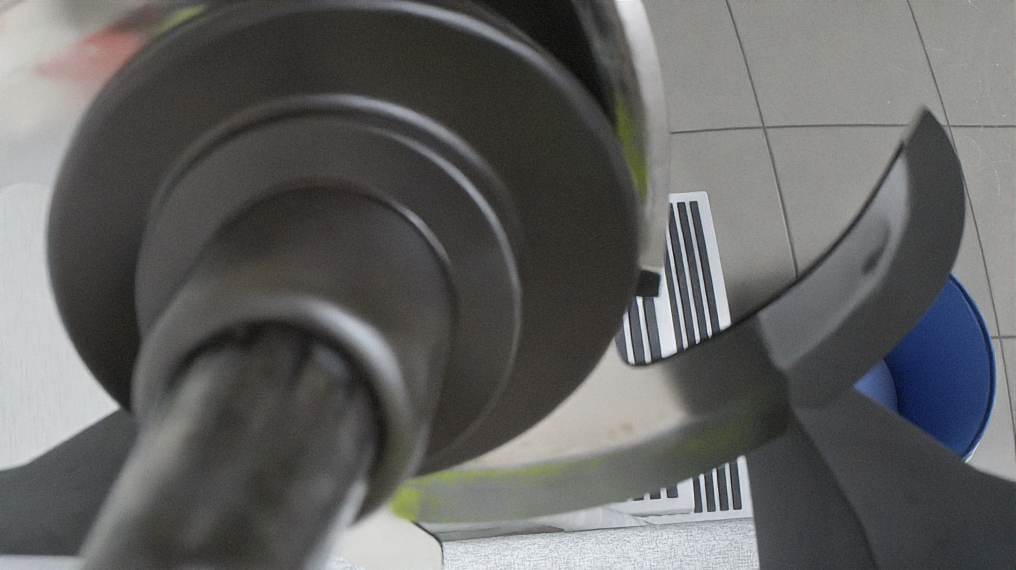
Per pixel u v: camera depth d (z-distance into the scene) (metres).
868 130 1.027
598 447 0.100
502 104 0.071
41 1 0.072
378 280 0.061
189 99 0.074
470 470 0.106
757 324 0.085
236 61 0.071
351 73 0.071
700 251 0.922
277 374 0.054
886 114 1.015
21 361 0.593
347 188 0.073
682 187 1.127
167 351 0.061
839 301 0.080
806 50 1.054
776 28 1.068
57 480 0.102
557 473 0.104
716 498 0.920
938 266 0.073
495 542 0.394
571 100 0.069
